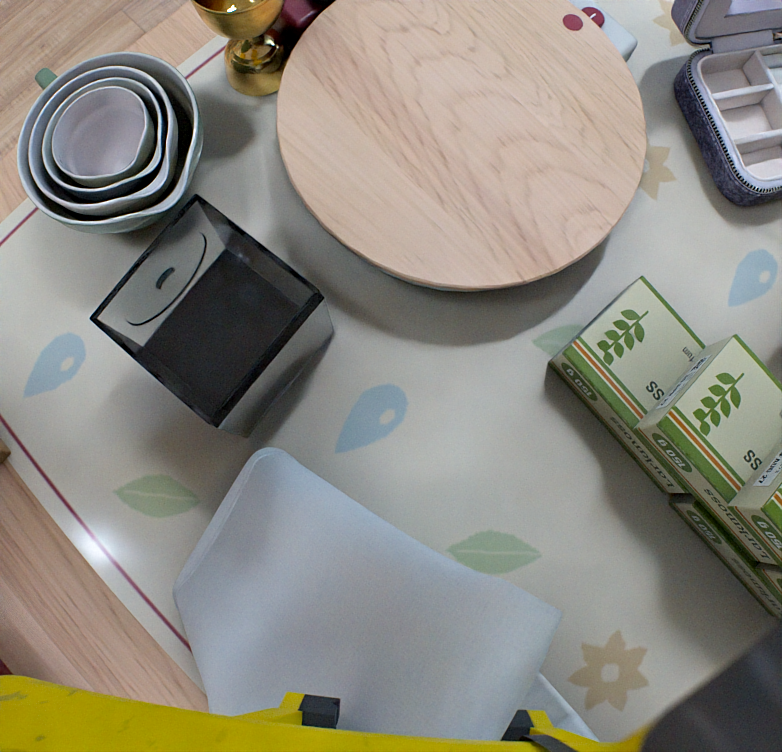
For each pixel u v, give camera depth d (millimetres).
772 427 317
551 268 352
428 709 161
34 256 394
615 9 426
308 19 381
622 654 371
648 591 376
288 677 220
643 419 348
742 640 373
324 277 396
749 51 391
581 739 156
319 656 215
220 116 408
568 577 376
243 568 303
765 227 407
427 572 188
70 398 384
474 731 154
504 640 159
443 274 350
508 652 158
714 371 320
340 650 207
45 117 344
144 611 369
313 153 358
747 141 381
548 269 352
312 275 396
